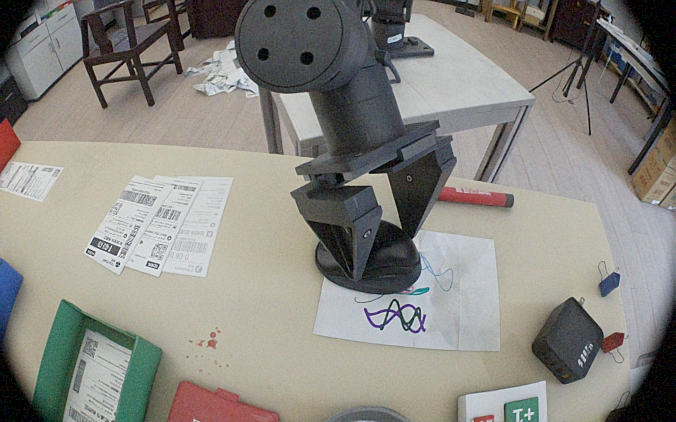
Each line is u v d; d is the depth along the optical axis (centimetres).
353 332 26.8
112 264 29.9
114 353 23.4
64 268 29.1
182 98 182.6
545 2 276.9
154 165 39.4
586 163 153.1
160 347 25.1
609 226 123.9
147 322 26.4
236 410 21.0
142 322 26.4
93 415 18.9
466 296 28.6
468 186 37.3
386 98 21.6
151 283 29.1
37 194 36.3
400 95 46.5
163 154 40.6
